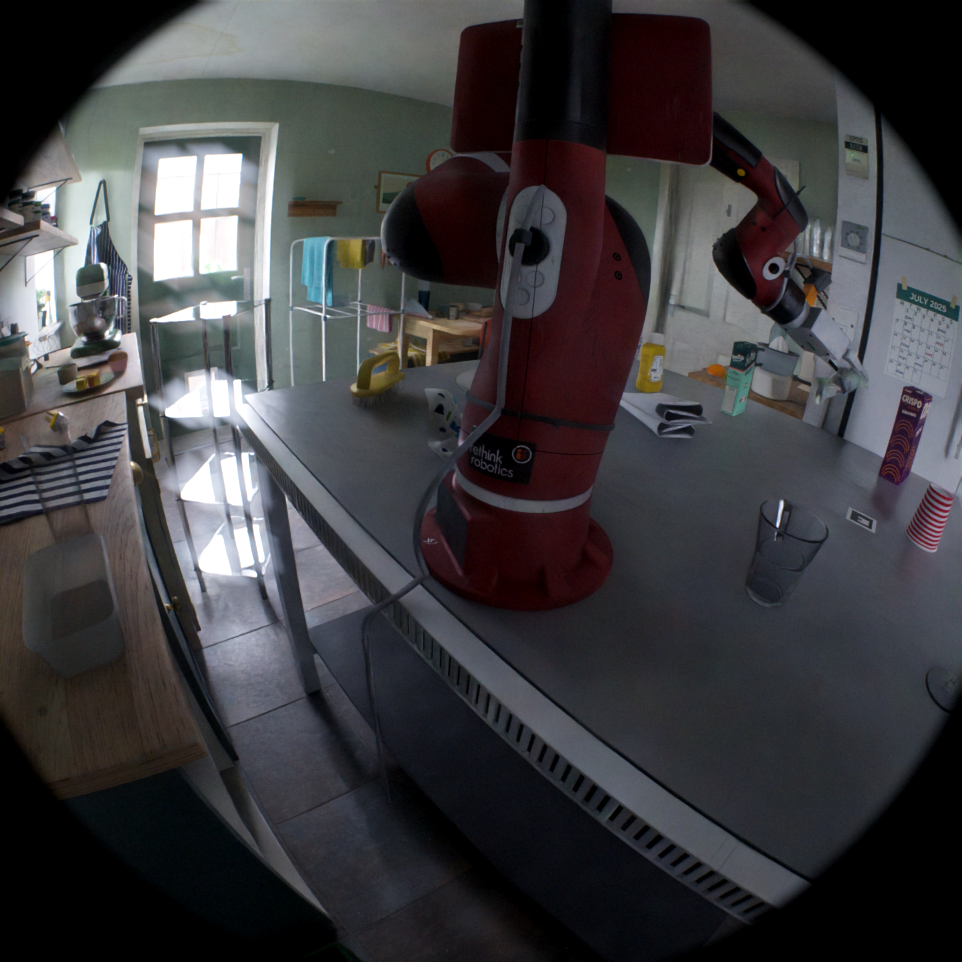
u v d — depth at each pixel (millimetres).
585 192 325
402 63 1992
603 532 525
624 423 897
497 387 376
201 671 1251
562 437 390
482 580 428
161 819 253
